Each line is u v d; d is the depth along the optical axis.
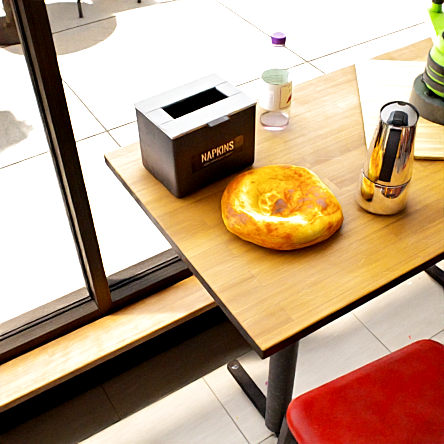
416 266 1.070
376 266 1.069
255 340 0.962
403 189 1.122
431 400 1.192
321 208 1.117
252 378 2.106
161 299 1.973
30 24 1.240
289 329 0.976
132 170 1.268
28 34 1.268
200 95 1.256
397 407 1.182
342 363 2.145
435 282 2.404
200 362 2.155
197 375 2.118
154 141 1.163
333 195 1.154
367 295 1.030
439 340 2.208
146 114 1.140
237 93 1.189
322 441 1.143
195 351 2.189
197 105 1.267
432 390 1.207
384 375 1.241
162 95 1.186
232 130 1.171
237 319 0.993
